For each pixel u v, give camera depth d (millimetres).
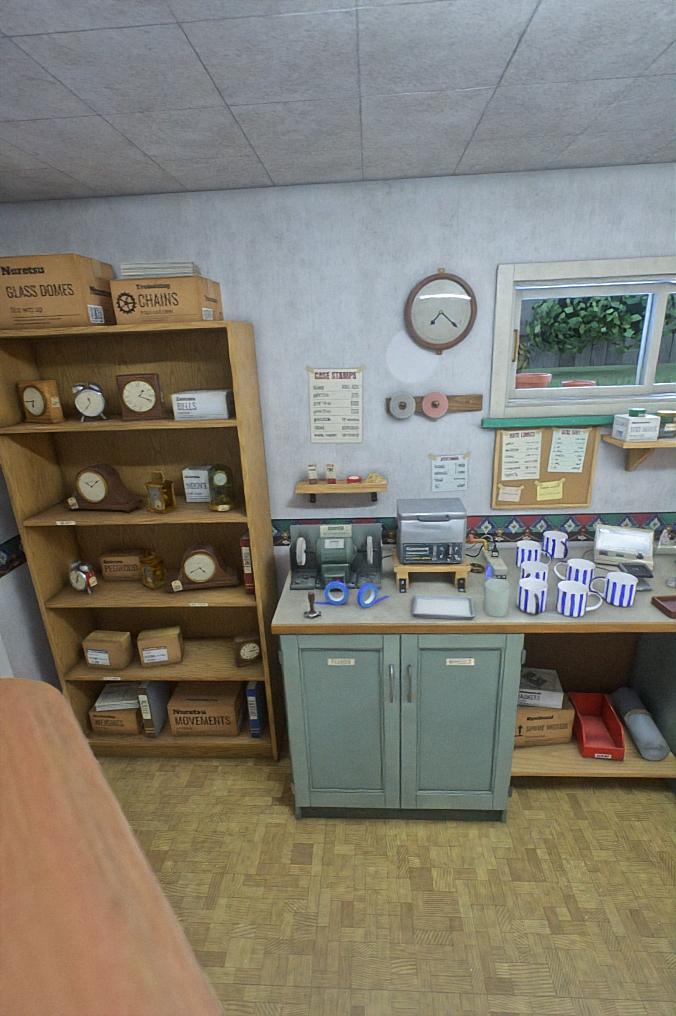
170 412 1945
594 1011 1307
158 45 879
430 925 1514
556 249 1703
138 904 530
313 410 1926
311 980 1394
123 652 2066
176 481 2039
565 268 1711
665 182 1623
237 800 1959
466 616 1543
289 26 841
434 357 1841
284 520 2088
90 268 1618
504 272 1724
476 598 1679
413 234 1711
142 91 1033
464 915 1537
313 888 1630
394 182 1663
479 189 1657
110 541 2146
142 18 808
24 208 1747
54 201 1735
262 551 1907
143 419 1745
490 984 1370
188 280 1545
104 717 2165
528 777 2009
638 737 1996
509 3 807
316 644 1587
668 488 1958
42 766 713
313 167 1515
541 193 1651
